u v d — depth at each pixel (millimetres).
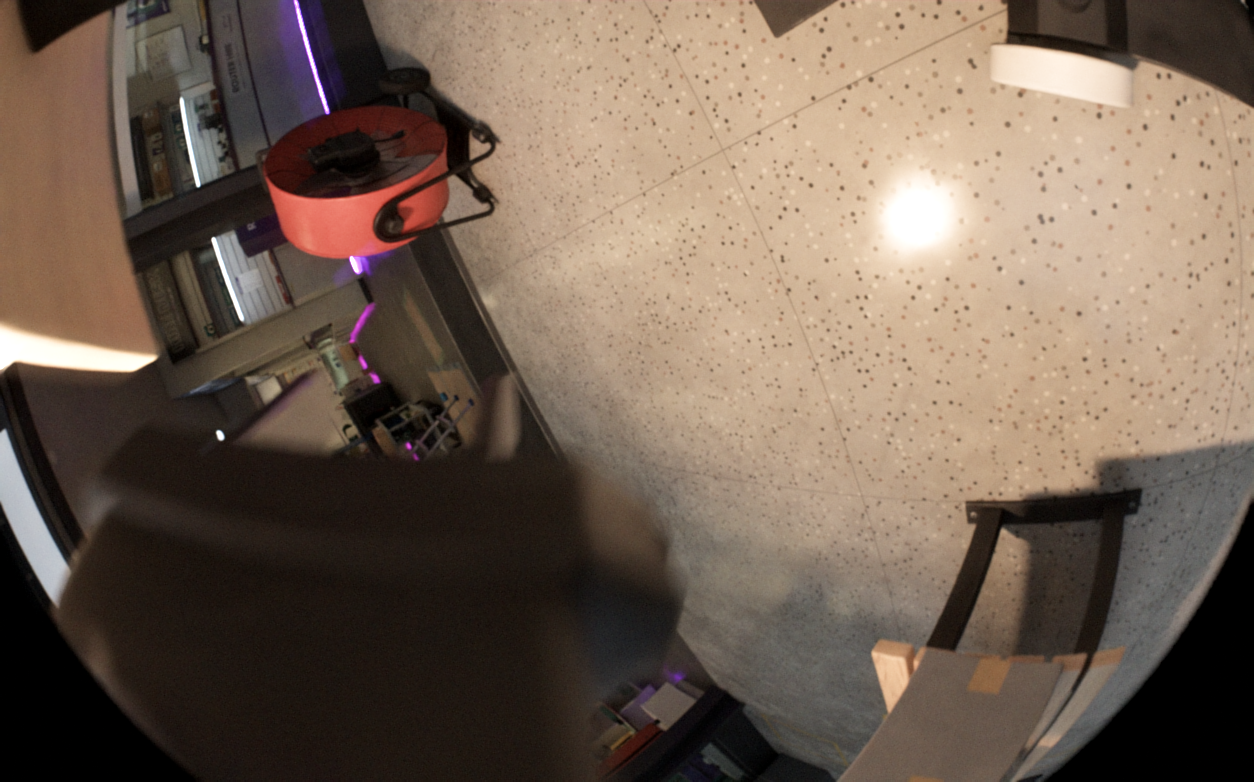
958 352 691
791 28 694
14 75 61
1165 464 372
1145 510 401
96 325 152
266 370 6727
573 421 1990
